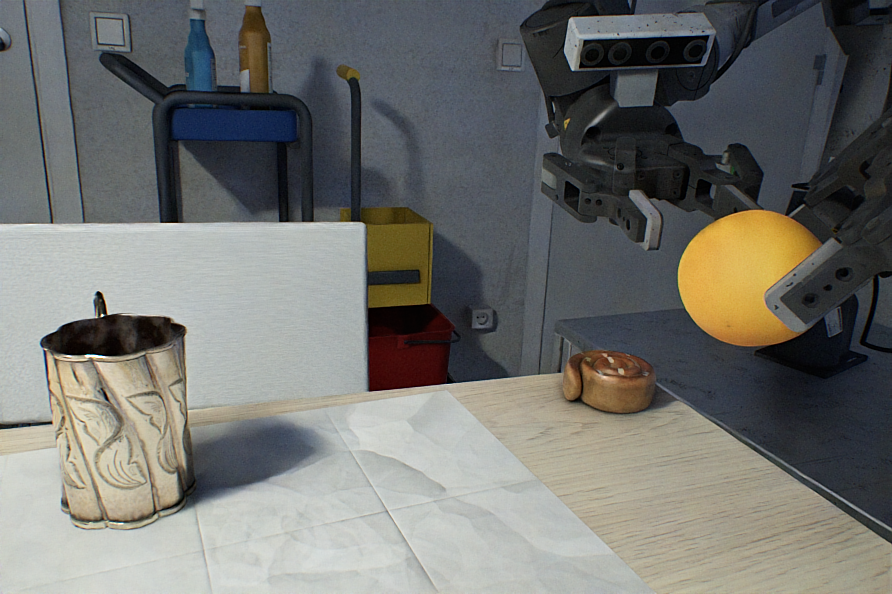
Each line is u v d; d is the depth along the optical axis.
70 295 0.804
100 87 1.737
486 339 2.276
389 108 1.971
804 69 2.353
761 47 2.277
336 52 1.885
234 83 1.828
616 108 0.486
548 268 2.262
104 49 1.708
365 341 0.899
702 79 0.576
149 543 0.402
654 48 0.465
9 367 0.799
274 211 1.951
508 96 2.070
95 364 0.386
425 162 2.047
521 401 0.597
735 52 0.595
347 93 1.924
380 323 2.050
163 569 0.382
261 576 0.380
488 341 2.281
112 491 0.404
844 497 0.545
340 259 0.876
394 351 1.723
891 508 0.533
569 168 0.449
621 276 2.357
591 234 2.275
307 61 1.869
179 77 1.785
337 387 0.897
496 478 0.481
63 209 1.776
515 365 2.339
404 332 2.079
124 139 1.785
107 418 0.392
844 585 0.394
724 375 0.763
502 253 2.207
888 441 0.635
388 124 1.982
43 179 1.744
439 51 1.970
